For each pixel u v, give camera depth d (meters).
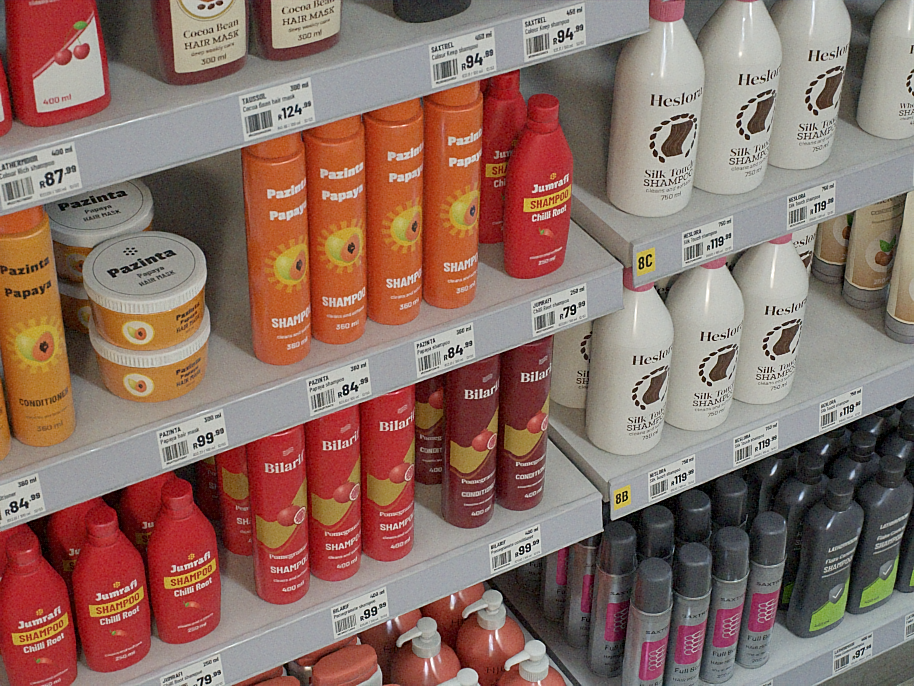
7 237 1.390
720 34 1.706
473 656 2.017
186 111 1.381
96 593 1.635
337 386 1.615
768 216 1.796
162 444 1.546
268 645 1.755
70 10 1.309
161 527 1.652
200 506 1.863
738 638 2.113
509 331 1.691
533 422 1.812
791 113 1.790
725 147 1.757
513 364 1.770
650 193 1.739
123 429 1.534
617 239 1.741
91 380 1.583
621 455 1.938
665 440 1.958
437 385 1.830
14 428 1.514
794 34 1.744
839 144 1.868
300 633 1.769
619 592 2.032
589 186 1.799
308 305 1.585
